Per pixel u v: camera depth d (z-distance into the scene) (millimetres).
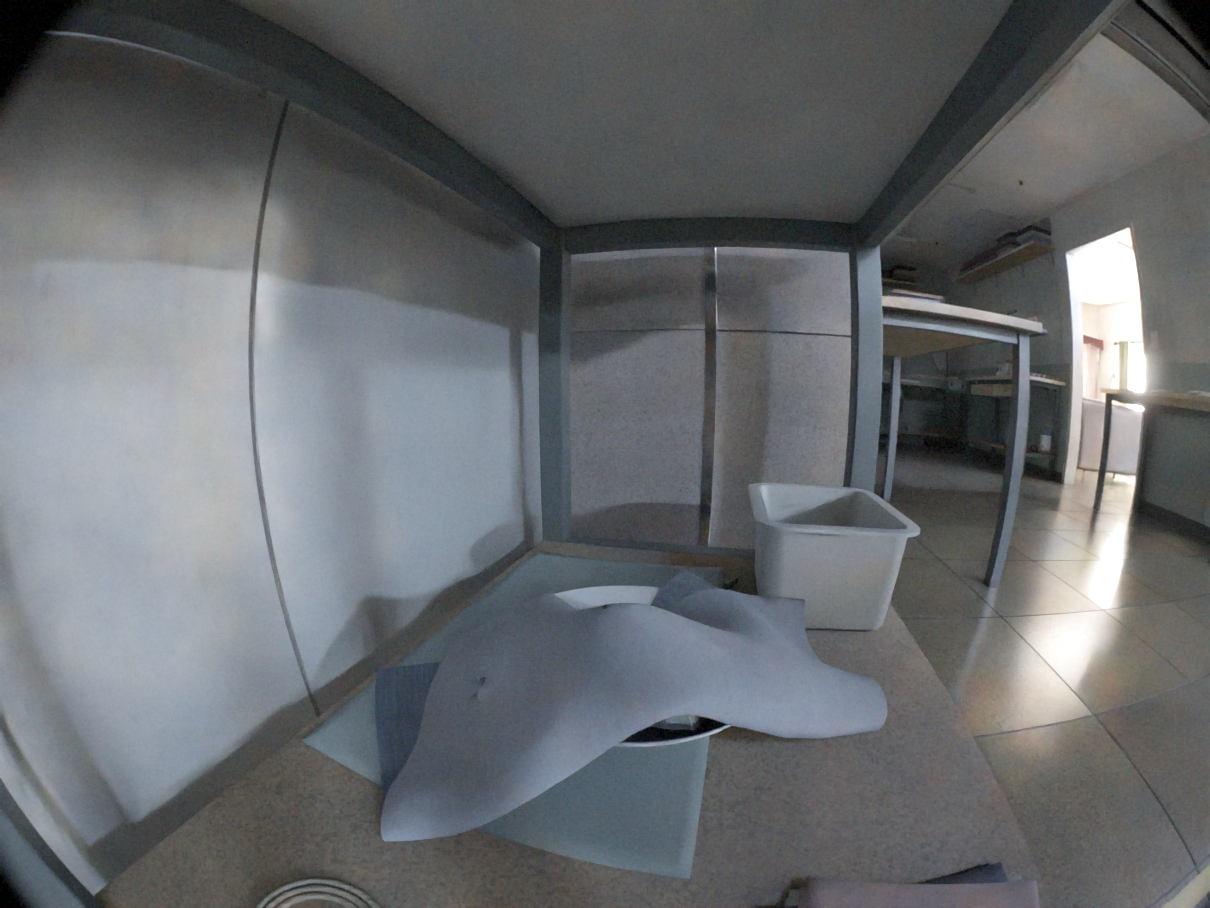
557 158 404
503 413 698
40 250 67
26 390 84
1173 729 259
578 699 224
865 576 403
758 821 209
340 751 242
